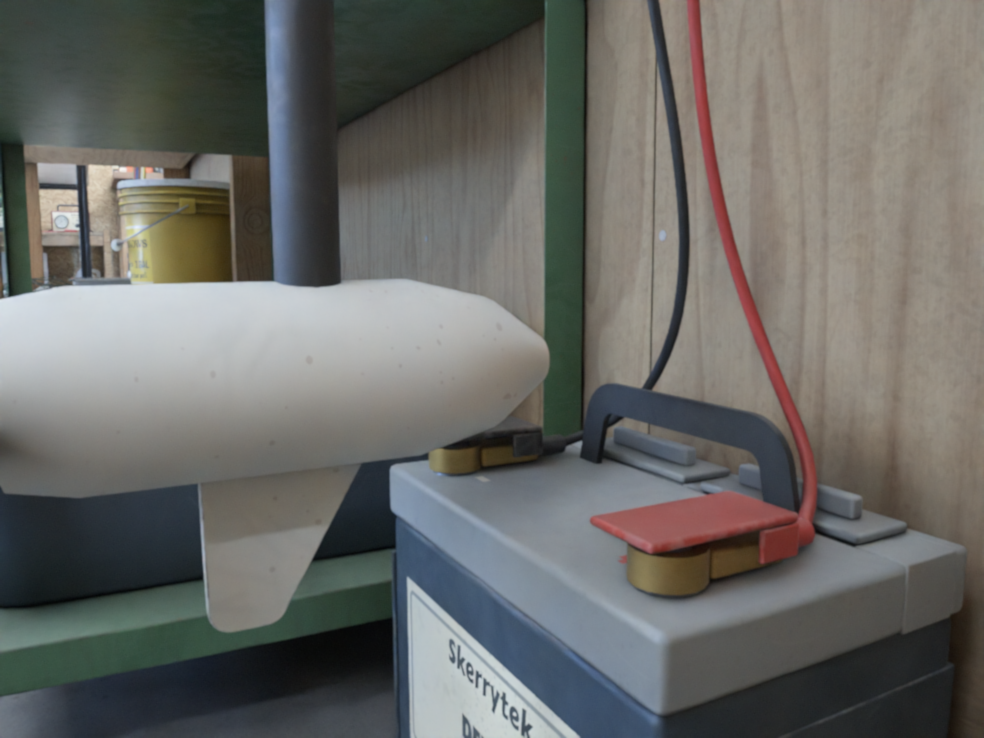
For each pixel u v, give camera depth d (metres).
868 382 0.394
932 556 0.320
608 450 0.493
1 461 0.261
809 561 0.317
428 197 0.879
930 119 0.355
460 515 0.389
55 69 0.775
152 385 0.273
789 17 0.423
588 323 0.614
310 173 0.317
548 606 0.317
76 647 0.470
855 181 0.393
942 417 0.359
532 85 0.667
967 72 0.338
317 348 0.303
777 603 0.279
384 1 0.592
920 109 0.359
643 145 0.541
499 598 0.362
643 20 0.532
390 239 0.995
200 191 1.557
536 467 0.471
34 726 0.542
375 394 0.313
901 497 0.381
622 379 0.579
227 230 1.628
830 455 0.417
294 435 0.303
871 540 0.337
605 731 0.288
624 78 0.555
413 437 0.333
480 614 0.379
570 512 0.384
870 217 0.387
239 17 0.626
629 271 0.564
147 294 0.292
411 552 0.459
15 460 0.262
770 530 0.292
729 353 0.480
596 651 0.287
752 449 0.363
